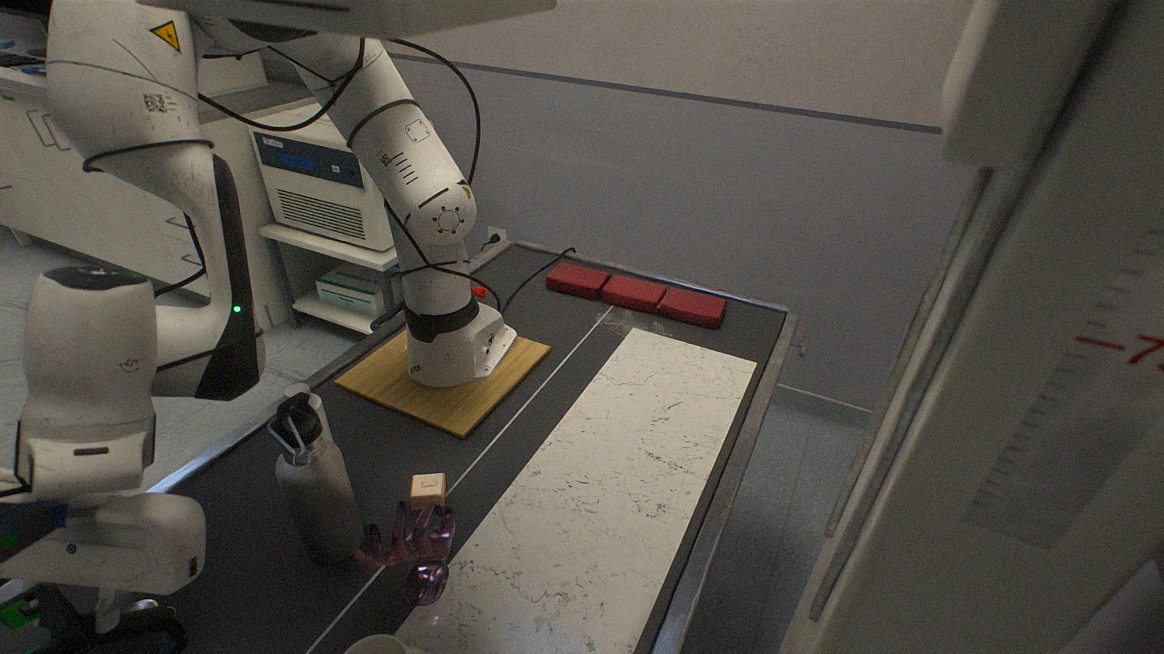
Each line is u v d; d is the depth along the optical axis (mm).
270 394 2233
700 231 2035
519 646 685
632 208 2102
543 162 2162
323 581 744
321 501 697
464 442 949
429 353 1015
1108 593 385
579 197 2173
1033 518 378
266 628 694
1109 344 309
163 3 441
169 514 525
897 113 1607
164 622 597
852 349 2015
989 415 356
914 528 421
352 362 1111
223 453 909
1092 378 321
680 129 1884
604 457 932
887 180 1701
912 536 426
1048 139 301
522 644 687
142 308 528
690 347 1182
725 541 1764
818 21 1578
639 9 1753
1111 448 336
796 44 1626
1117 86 259
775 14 1611
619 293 1282
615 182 2079
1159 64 250
